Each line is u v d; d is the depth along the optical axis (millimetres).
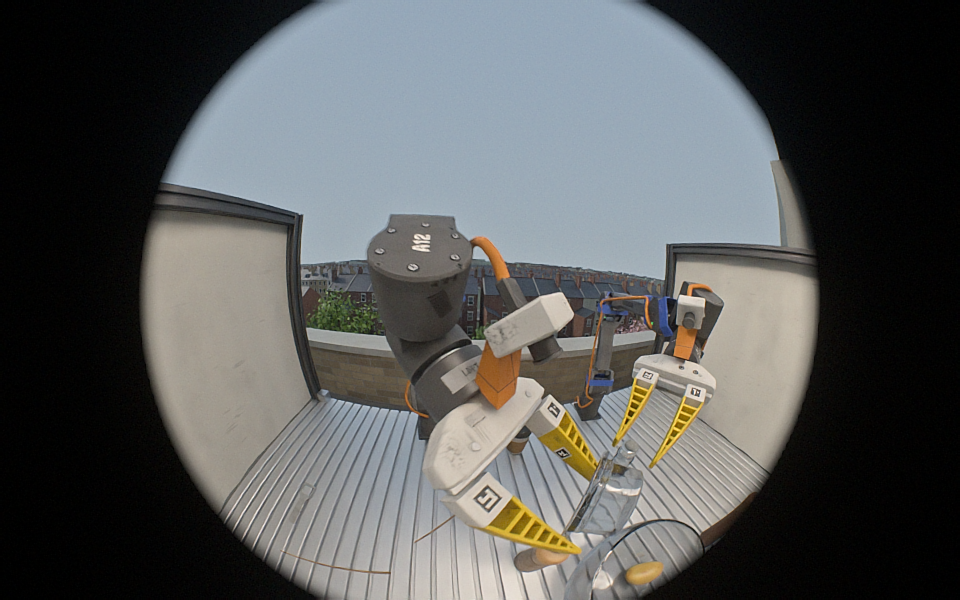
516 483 312
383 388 1400
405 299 86
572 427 132
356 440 380
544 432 130
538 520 56
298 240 415
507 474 341
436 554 122
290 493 122
